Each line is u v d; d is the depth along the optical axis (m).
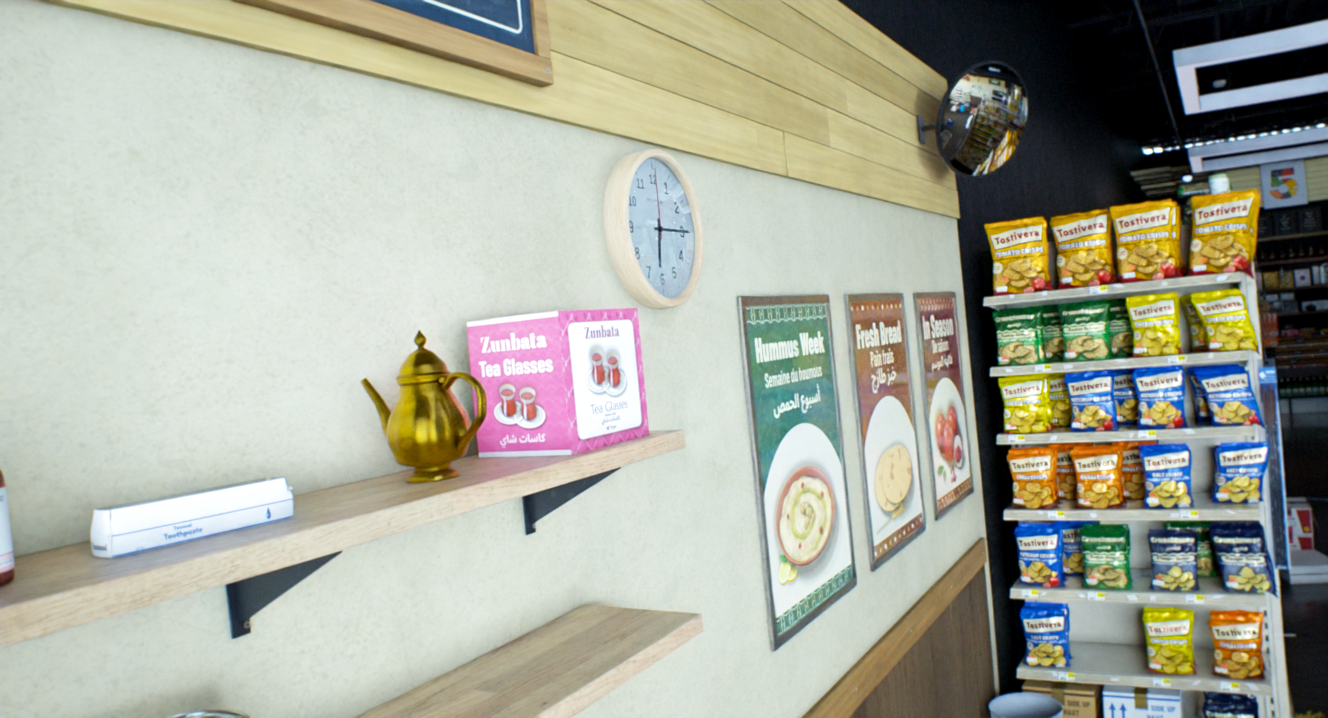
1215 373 3.537
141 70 0.989
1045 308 4.001
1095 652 3.968
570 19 1.652
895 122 3.282
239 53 1.095
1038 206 5.795
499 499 1.083
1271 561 3.600
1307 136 9.248
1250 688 3.448
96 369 0.927
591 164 1.697
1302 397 13.585
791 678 2.242
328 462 1.160
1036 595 3.829
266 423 1.090
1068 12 7.617
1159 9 7.433
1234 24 8.301
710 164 2.096
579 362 1.281
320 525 0.876
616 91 1.759
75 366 0.909
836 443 2.593
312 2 1.138
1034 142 5.870
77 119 0.927
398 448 1.105
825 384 2.560
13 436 0.854
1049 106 6.561
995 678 3.950
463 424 1.126
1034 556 3.877
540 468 1.151
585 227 1.666
